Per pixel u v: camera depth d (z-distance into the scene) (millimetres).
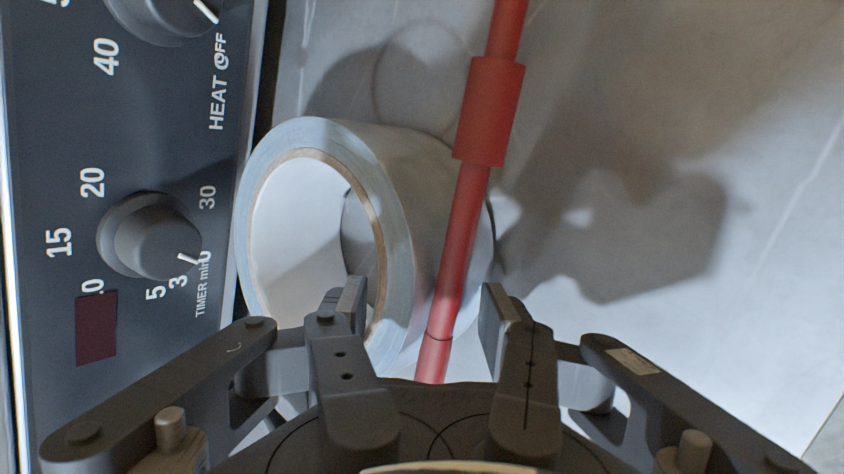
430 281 145
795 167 125
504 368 97
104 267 198
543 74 161
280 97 246
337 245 231
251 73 220
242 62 212
